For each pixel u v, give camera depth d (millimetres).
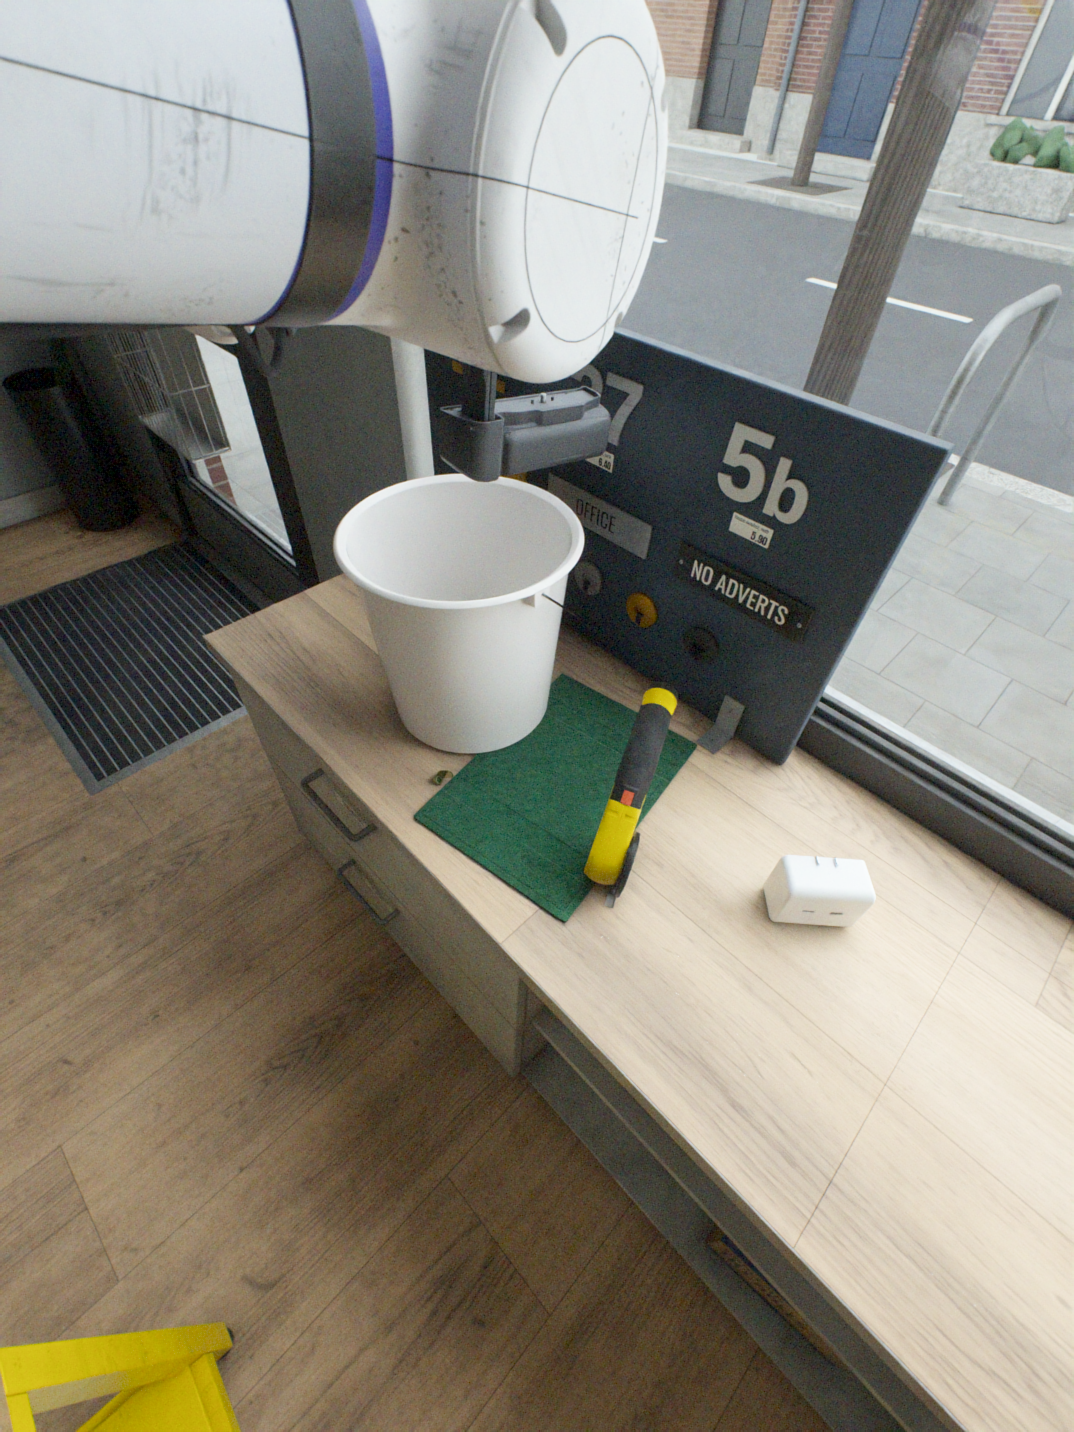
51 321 144
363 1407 882
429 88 155
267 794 1556
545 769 822
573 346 213
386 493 769
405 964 1294
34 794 1527
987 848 746
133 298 142
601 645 981
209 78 122
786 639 732
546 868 726
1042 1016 643
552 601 661
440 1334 934
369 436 1095
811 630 703
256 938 1316
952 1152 561
